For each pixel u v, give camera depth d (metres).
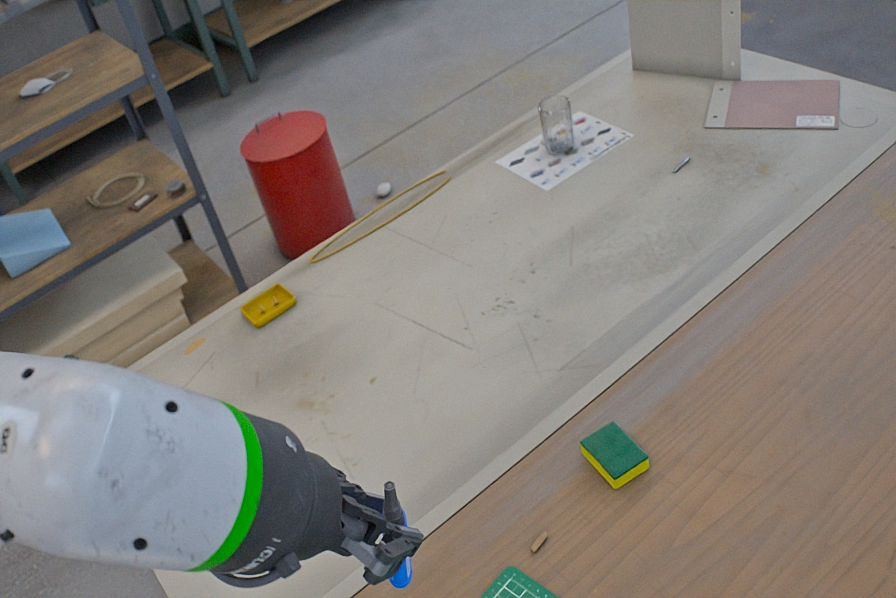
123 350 2.800
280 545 0.542
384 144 3.774
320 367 1.454
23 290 2.483
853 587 0.950
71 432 0.420
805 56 1.834
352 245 1.701
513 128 1.891
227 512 0.495
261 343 1.540
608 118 1.830
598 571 1.049
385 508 0.695
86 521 0.426
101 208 2.746
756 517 1.049
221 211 3.679
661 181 1.617
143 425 0.450
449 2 4.824
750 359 1.241
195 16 4.301
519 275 1.510
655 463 1.147
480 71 4.085
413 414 1.322
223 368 1.513
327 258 1.688
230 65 4.901
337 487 0.603
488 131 3.645
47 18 4.560
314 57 4.689
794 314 1.285
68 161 4.462
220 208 3.700
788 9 2.012
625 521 1.092
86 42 2.754
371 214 1.768
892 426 1.095
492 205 1.690
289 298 1.614
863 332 1.225
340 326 1.523
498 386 1.324
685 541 1.049
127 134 4.531
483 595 1.058
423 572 1.108
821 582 0.965
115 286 2.821
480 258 1.573
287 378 1.453
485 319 1.446
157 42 4.896
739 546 1.026
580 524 1.105
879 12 1.904
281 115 3.216
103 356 2.765
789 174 1.541
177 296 2.842
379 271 1.616
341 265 1.660
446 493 1.195
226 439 0.502
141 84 2.450
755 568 0.999
